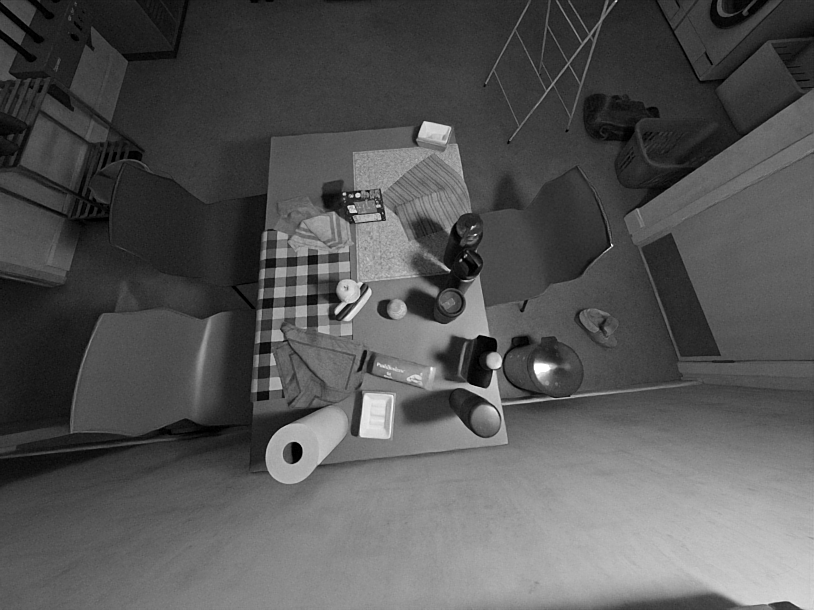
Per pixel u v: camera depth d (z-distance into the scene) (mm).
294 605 297
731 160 1169
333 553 376
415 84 2072
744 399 978
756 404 898
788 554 299
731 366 1229
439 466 645
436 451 720
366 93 2046
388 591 303
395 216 916
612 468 545
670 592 268
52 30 1557
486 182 1822
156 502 603
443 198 931
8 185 1429
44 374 1470
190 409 962
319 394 750
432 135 988
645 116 1975
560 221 1030
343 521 452
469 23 2268
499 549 351
